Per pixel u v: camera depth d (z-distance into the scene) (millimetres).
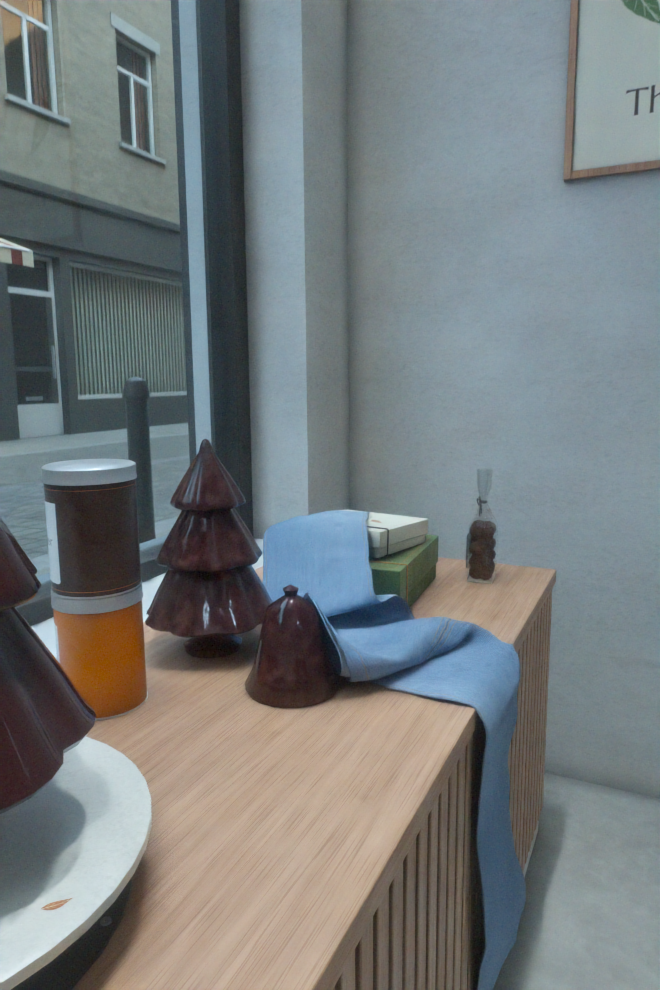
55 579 700
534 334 1408
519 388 1436
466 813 740
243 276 1426
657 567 1371
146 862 503
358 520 1048
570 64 1296
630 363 1339
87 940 429
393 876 516
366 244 1533
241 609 837
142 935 437
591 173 1307
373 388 1576
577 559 1436
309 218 1383
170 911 457
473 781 765
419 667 828
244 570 866
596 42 1278
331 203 1466
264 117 1368
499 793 858
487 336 1449
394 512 1598
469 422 1492
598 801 1428
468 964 801
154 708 739
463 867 750
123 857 432
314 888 476
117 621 709
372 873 490
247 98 1378
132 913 455
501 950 866
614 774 1467
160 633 956
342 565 1002
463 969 773
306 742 667
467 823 746
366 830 536
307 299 1396
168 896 470
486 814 797
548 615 1223
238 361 1428
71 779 517
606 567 1413
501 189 1394
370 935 491
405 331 1524
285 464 1463
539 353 1409
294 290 1395
